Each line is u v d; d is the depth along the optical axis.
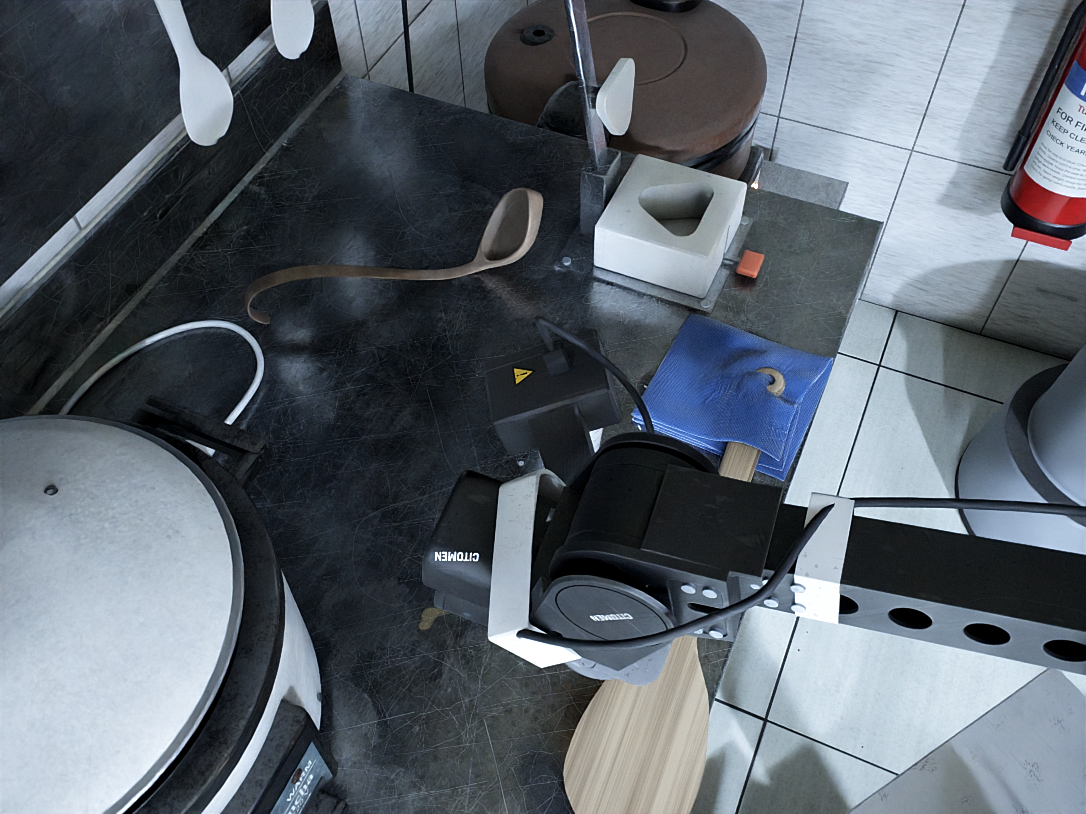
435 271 1.069
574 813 0.751
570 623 0.437
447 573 0.476
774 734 1.635
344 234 1.113
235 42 1.094
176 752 0.564
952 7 1.638
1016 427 1.738
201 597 0.606
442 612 0.846
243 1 1.085
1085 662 0.374
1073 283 1.935
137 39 0.963
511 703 0.800
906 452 1.950
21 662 0.561
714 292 1.050
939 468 1.928
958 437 1.969
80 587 0.589
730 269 1.069
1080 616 0.363
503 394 0.547
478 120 1.225
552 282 1.066
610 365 0.526
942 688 1.676
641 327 1.028
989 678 1.685
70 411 0.975
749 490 0.411
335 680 0.813
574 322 1.033
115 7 0.926
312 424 0.962
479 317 1.039
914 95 1.778
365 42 1.336
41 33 0.862
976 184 1.860
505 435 0.547
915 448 1.956
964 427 1.983
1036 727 0.844
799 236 1.101
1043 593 0.371
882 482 1.911
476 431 0.955
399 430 0.957
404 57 1.444
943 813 0.805
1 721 0.547
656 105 1.325
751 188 1.148
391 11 1.371
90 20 0.905
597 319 1.035
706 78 1.357
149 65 0.988
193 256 1.096
